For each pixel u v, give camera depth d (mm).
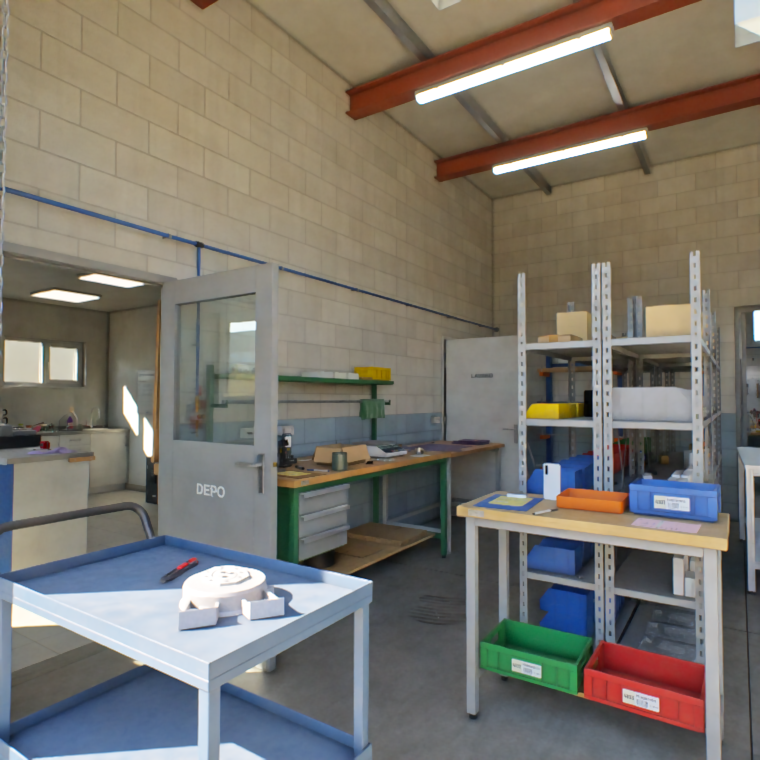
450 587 3929
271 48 4087
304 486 3161
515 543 5125
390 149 5481
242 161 3828
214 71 3634
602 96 5114
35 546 3833
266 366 2757
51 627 3234
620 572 2707
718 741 1826
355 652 1221
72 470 4054
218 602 1108
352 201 4922
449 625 3272
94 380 8306
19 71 2640
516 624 2547
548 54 3899
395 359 5498
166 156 3316
